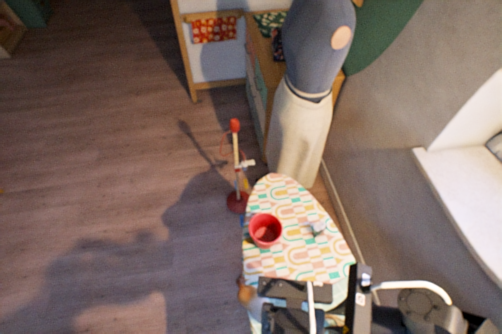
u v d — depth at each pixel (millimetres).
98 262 1774
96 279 1711
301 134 1206
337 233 951
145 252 1811
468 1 792
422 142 1038
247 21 1908
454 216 874
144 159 2258
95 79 2881
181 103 2647
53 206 2013
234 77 2488
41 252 1811
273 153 1495
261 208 1008
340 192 1858
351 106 1553
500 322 856
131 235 1880
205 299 1643
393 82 1161
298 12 926
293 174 1489
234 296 1651
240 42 2221
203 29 1985
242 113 2560
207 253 1802
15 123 2524
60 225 1925
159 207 2001
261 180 1079
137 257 1793
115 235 1881
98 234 1886
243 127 2455
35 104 2674
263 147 1988
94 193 2076
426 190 1049
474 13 778
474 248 816
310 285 406
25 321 1586
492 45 741
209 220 1936
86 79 2885
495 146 1008
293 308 400
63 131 2453
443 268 1005
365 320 404
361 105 1446
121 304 1627
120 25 3533
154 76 2893
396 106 1164
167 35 3361
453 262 955
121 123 2499
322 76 988
